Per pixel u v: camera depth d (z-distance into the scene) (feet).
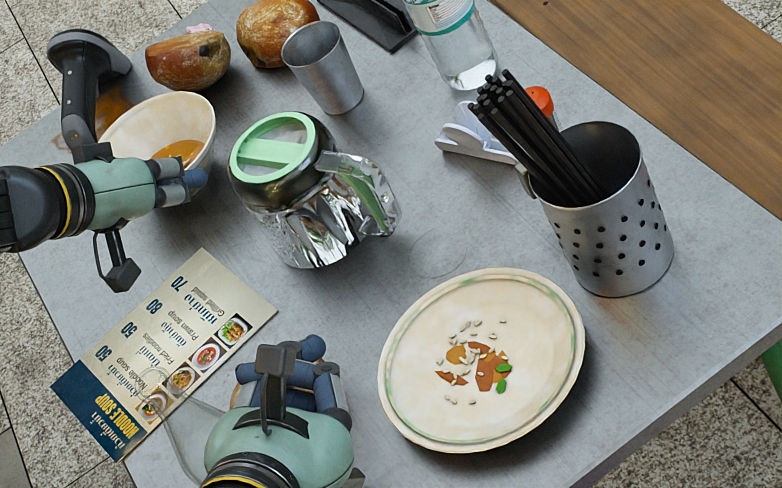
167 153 4.831
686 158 3.937
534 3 5.808
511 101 3.302
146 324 4.369
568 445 3.466
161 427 4.063
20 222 3.252
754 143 4.825
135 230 4.715
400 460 3.641
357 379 3.883
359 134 4.579
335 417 2.571
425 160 4.367
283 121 4.217
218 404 4.032
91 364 4.349
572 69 4.374
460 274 3.988
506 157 4.147
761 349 3.497
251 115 4.881
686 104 5.076
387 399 3.694
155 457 3.995
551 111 3.959
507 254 3.967
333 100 4.622
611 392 3.519
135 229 4.719
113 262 3.537
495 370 3.671
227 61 5.022
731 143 4.866
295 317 4.140
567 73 4.369
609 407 3.492
